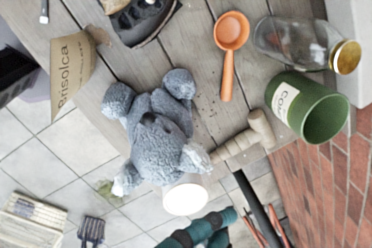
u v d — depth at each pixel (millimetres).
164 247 157
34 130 1313
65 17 318
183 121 367
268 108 467
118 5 288
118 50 359
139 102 372
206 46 378
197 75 403
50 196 1624
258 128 446
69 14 318
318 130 385
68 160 1471
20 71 773
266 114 474
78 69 282
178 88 351
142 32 314
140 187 1708
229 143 473
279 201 2103
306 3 358
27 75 795
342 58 222
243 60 401
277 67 418
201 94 425
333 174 688
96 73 373
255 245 2521
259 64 410
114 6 287
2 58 747
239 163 541
